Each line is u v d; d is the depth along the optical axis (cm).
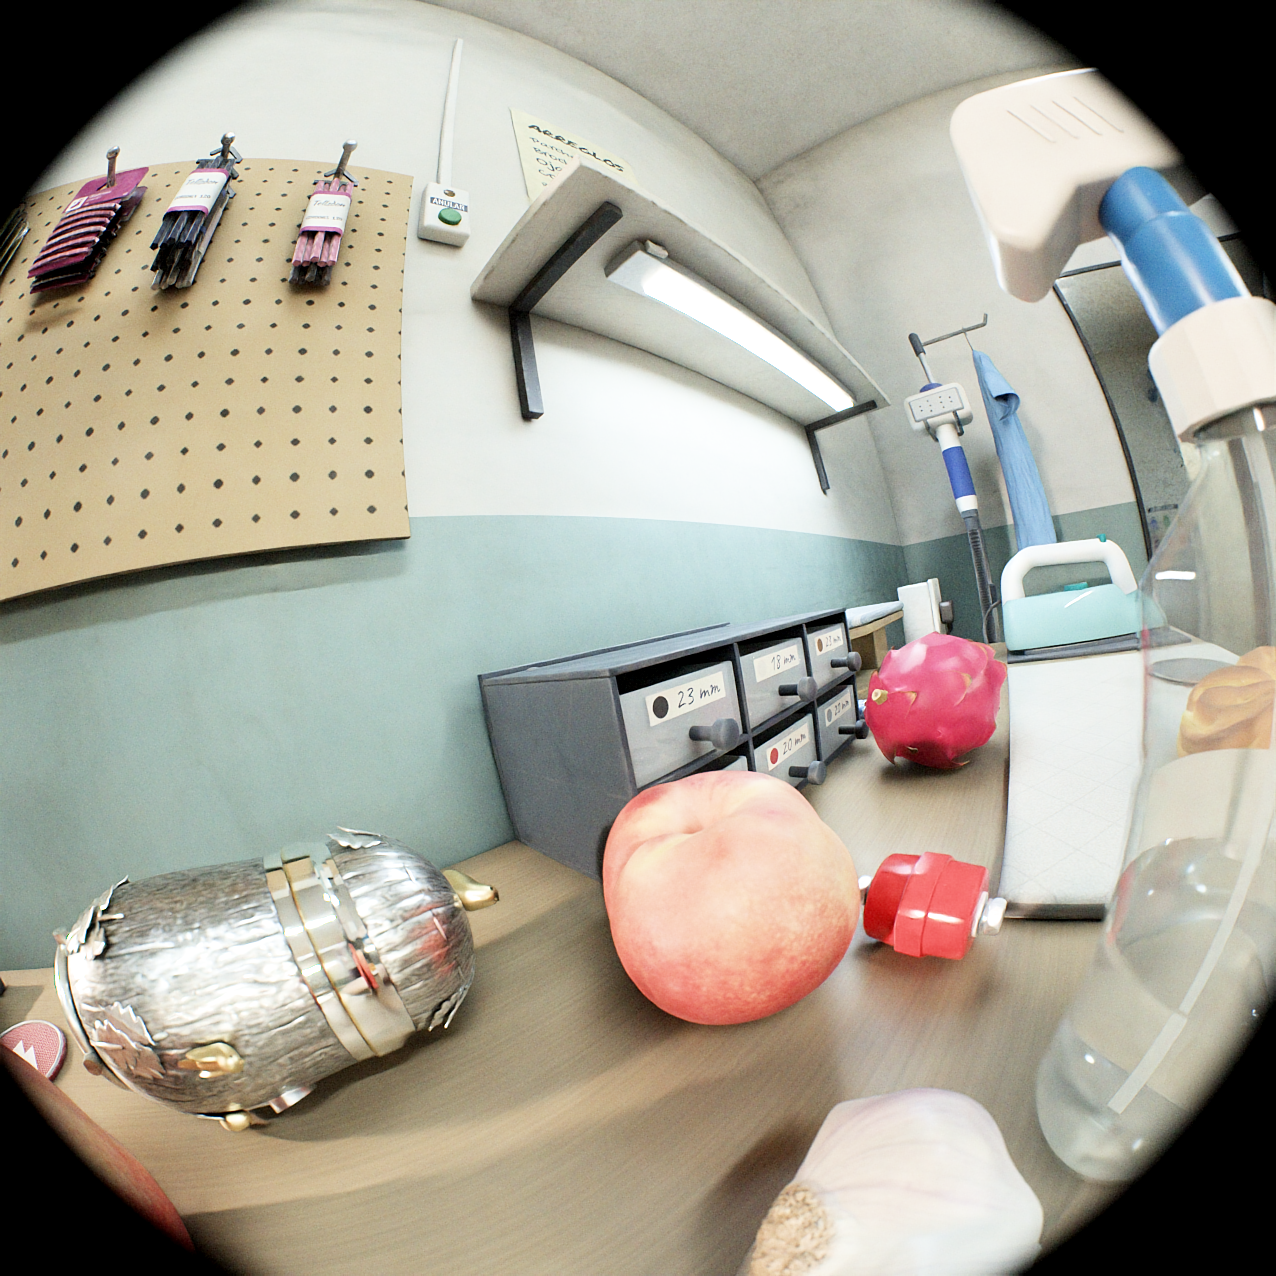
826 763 32.2
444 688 28.7
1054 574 81.9
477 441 31.8
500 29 34.0
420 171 27.3
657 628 42.5
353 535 23.8
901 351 100.0
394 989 9.3
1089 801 12.8
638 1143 6.9
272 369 19.8
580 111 47.1
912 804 22.3
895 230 84.7
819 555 70.0
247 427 19.1
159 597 16.7
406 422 28.0
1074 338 58.3
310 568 23.4
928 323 90.5
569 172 19.6
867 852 19.2
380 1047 8.5
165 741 16.3
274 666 21.5
